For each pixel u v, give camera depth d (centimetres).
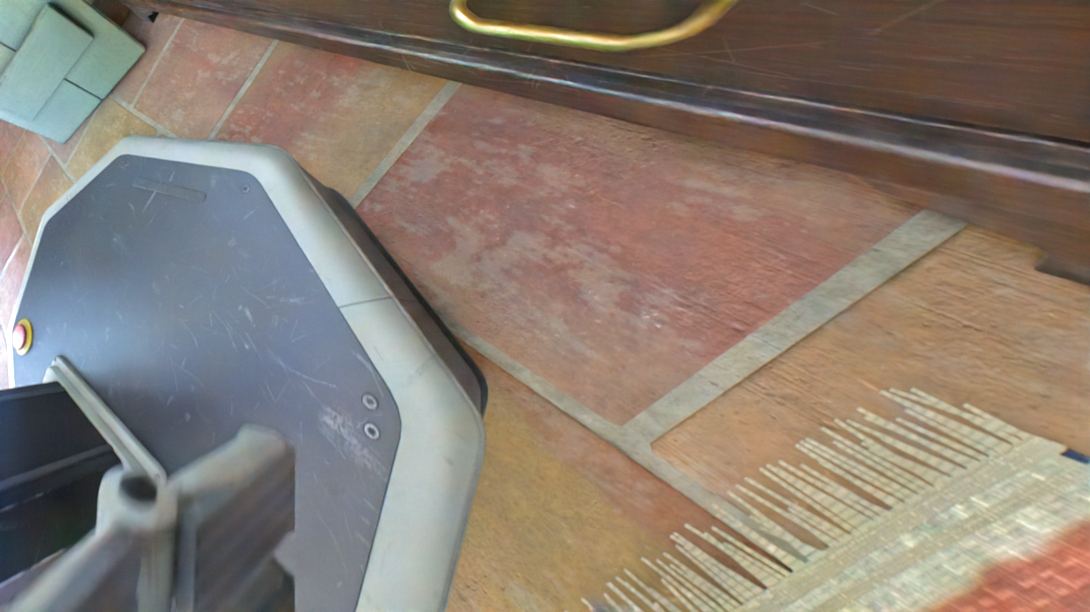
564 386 29.6
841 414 21.9
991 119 15.3
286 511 8.3
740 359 24.6
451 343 29.2
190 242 31.8
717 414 24.6
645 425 26.5
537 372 30.8
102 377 35.6
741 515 23.3
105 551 5.5
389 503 18.4
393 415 19.0
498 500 30.6
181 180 34.4
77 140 98.8
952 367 20.1
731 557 23.2
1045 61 12.7
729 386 24.6
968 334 20.0
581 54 24.3
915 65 14.8
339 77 49.7
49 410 32.5
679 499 24.9
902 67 15.1
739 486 23.4
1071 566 17.2
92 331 38.4
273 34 49.0
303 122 51.9
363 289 21.8
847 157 19.2
